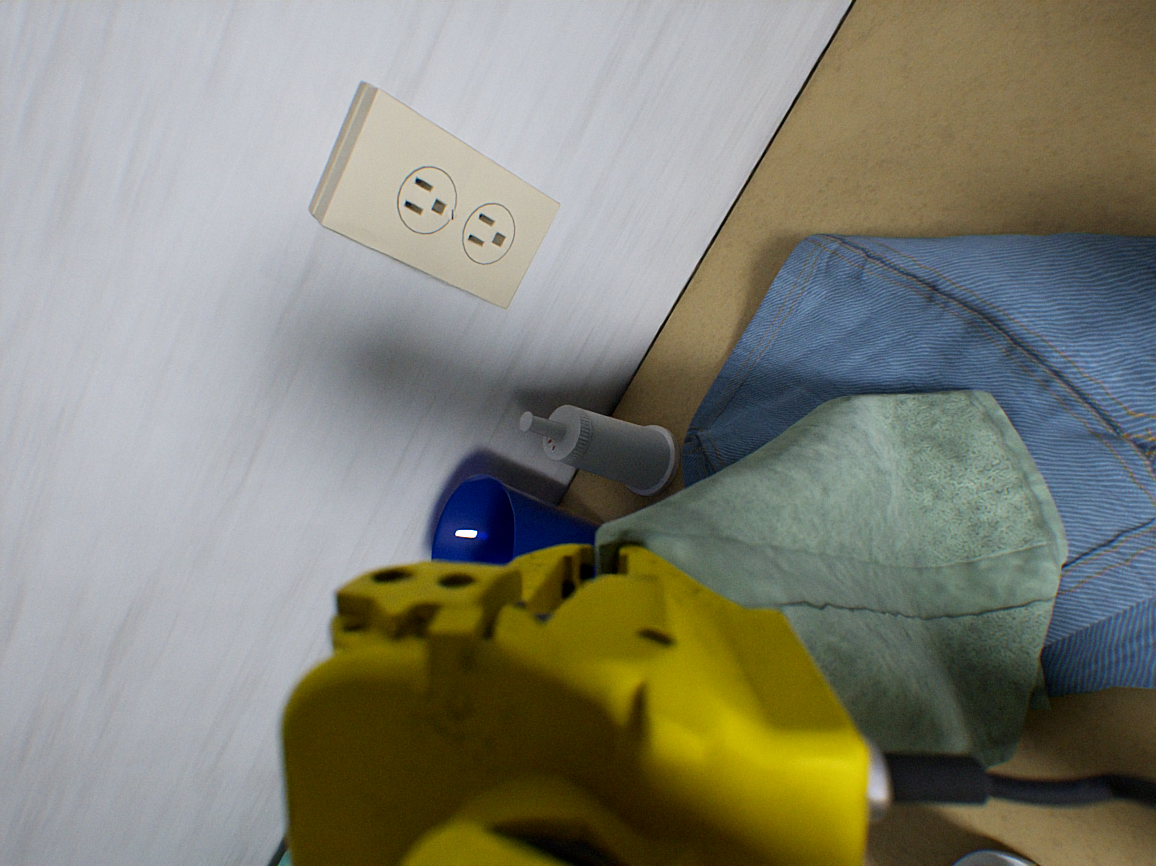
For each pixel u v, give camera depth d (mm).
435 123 336
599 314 455
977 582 261
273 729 499
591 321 454
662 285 470
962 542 269
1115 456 251
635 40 368
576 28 348
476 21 322
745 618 92
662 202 433
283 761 67
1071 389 268
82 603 371
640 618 75
